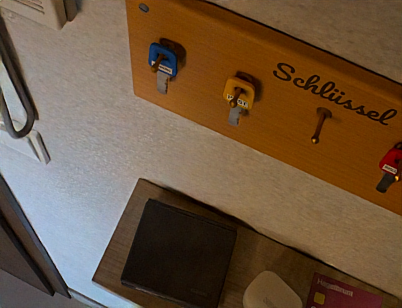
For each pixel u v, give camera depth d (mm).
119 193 805
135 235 669
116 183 777
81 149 732
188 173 648
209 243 668
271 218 649
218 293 646
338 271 683
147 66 474
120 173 740
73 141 722
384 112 388
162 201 708
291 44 386
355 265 653
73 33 512
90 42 512
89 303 1688
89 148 718
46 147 784
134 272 652
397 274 624
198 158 606
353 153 445
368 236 581
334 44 379
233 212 682
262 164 556
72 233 1116
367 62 378
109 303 1588
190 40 420
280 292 644
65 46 537
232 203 662
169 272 654
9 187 1048
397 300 672
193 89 472
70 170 818
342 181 486
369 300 670
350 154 448
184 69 454
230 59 417
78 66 558
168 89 489
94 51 521
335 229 601
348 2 344
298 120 442
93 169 772
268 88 425
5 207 1118
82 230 1063
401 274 619
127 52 499
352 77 379
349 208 551
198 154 599
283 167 543
